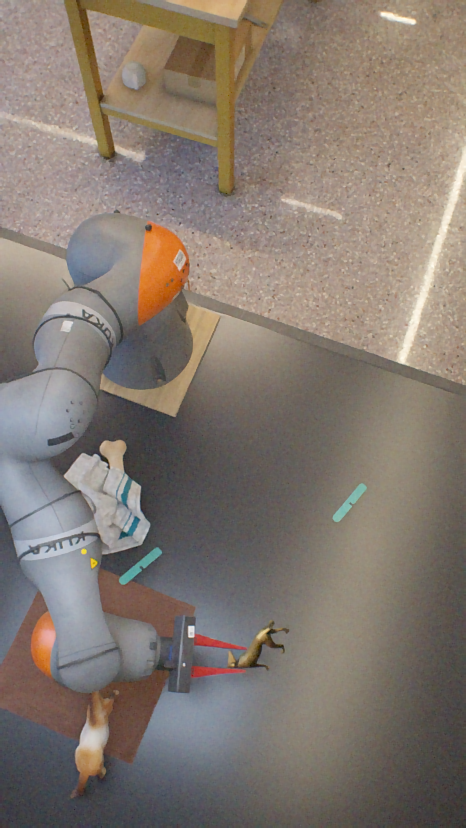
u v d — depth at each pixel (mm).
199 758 1478
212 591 1599
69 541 1191
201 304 1864
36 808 1441
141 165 3089
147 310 1395
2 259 1901
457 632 1575
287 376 1791
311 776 1469
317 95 3243
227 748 1485
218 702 1517
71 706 1509
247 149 3128
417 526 1659
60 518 1188
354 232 2981
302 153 3124
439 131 3179
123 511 1617
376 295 2874
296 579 1611
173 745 1486
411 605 1594
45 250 1916
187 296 1872
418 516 1667
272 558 1627
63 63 3290
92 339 1274
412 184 3073
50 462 1268
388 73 3296
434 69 3309
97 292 1310
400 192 3057
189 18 2341
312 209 3019
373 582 1611
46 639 1227
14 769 1466
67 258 1445
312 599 1596
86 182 3053
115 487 1617
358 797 1456
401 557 1632
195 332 1821
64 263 1899
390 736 1498
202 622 1575
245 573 1615
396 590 1606
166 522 1654
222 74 2482
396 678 1539
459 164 3115
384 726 1505
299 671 1541
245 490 1684
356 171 3094
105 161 3094
